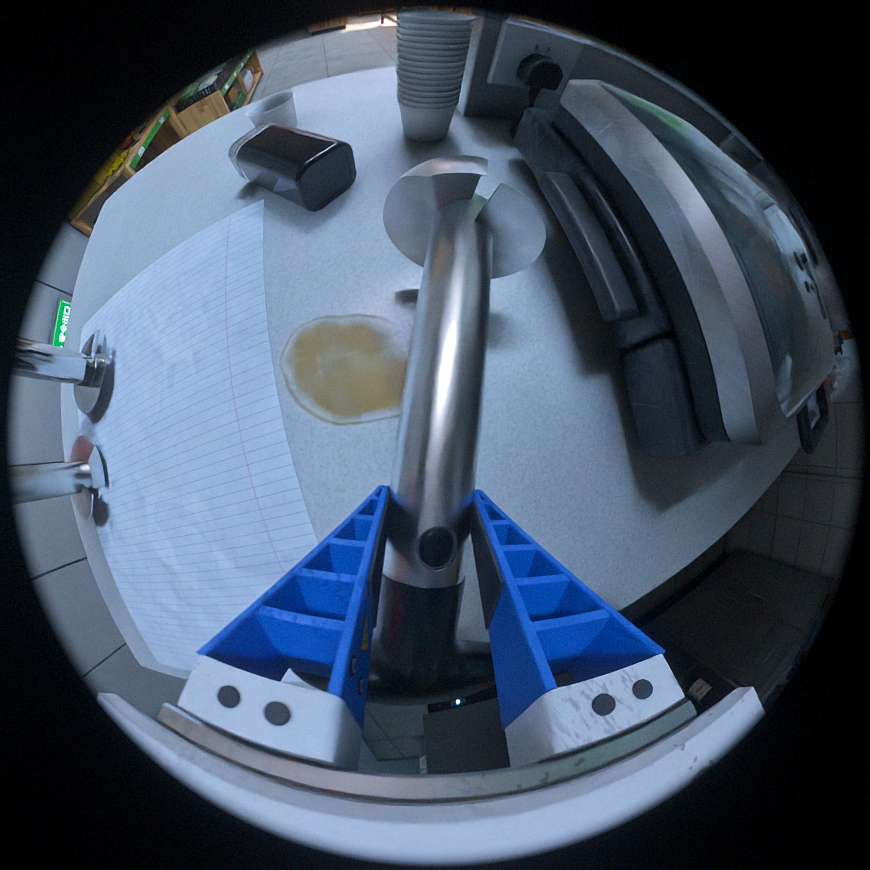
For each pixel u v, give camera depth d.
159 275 0.164
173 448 0.169
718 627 0.706
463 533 0.100
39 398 0.360
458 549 0.098
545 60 0.085
